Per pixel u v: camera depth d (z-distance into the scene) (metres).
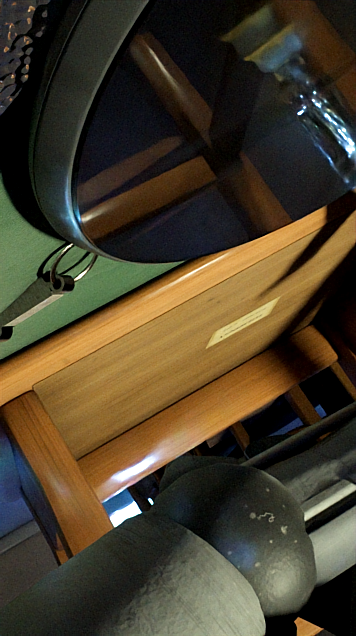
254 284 0.605
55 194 0.329
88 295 0.503
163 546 0.102
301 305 0.745
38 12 0.262
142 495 3.520
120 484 0.760
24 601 0.100
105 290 0.512
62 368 0.527
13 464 0.658
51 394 0.557
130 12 0.255
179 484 0.113
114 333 0.532
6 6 0.254
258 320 0.703
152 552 0.102
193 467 0.165
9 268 0.416
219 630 0.097
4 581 5.036
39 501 0.608
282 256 0.585
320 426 0.125
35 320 0.490
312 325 0.832
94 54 0.267
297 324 0.804
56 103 0.285
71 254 0.442
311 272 0.667
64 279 0.437
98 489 0.756
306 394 3.291
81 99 0.280
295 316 0.769
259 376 0.808
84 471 0.761
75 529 0.496
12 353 0.514
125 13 0.255
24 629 0.094
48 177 0.319
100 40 0.263
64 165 0.308
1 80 0.280
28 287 0.447
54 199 0.333
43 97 0.286
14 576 5.055
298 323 0.802
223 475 0.112
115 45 0.263
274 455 0.121
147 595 0.096
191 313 0.579
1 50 0.268
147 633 0.093
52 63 0.275
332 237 0.615
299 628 0.727
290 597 0.107
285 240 0.567
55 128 0.294
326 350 0.824
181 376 0.719
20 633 0.094
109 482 0.759
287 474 0.116
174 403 0.793
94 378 0.581
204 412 0.790
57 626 0.094
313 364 0.817
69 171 0.311
